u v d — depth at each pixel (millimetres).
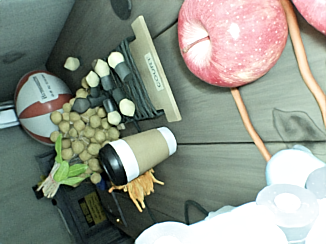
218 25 229
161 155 496
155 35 445
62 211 2375
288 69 278
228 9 226
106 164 491
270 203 90
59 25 799
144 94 495
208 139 429
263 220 85
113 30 554
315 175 109
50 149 2779
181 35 267
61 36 846
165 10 400
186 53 269
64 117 760
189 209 568
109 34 575
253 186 384
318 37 244
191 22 251
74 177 779
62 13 721
